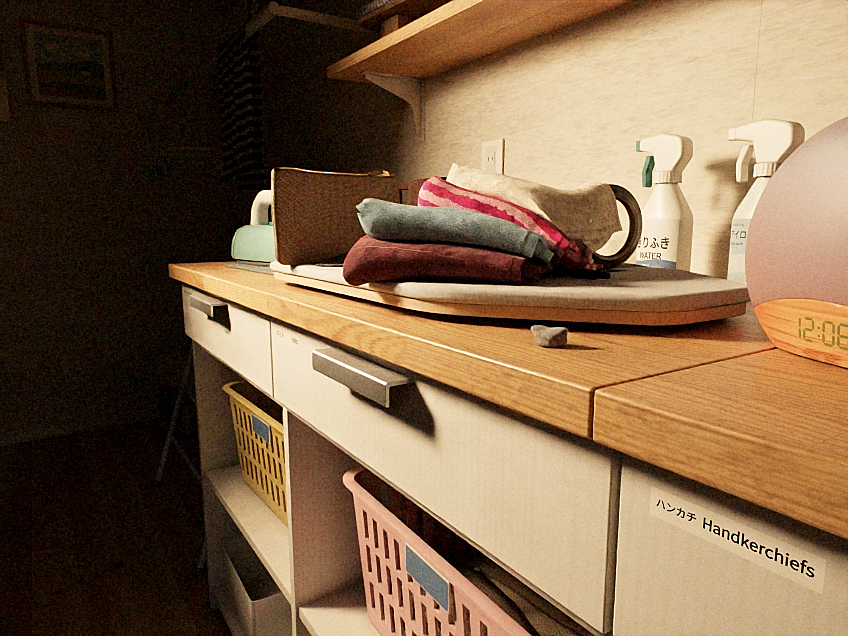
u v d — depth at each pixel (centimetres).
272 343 83.2
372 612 85.0
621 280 56.5
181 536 180.5
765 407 28.6
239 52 169.6
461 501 47.4
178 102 265.1
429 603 68.3
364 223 57.6
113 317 272.0
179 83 273.8
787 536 26.2
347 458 92.1
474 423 45.0
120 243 269.5
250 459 126.3
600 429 31.7
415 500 56.8
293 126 219.6
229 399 141.2
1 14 235.8
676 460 28.0
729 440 25.7
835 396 30.3
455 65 133.5
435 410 49.4
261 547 107.3
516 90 119.7
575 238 57.9
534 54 114.7
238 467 142.5
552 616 78.9
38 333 257.0
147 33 264.1
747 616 28.1
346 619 87.8
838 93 72.8
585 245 59.2
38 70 243.9
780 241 39.0
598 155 104.1
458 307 51.7
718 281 55.2
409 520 91.8
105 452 246.9
